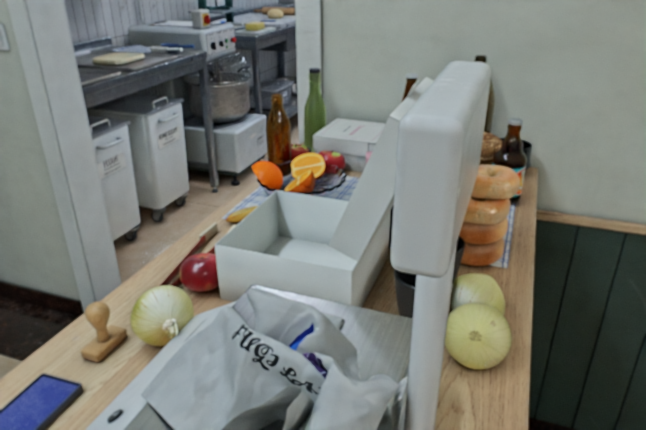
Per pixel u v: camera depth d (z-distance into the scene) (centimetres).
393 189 66.5
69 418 63.8
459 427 62.3
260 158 385.2
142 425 49.6
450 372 70.5
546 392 164.3
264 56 537.5
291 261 77.4
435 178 29.3
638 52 120.0
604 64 123.3
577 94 127.9
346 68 145.3
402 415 53.1
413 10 133.0
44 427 62.1
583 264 143.4
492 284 75.6
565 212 140.6
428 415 47.1
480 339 66.7
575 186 136.9
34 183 208.7
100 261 224.1
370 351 58.6
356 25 139.5
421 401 46.4
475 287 74.5
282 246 100.1
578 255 142.8
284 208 100.6
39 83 184.5
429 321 42.6
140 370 71.1
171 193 311.8
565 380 160.2
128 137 269.1
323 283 77.0
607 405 158.7
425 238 31.0
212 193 350.7
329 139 134.0
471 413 64.2
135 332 72.4
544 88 129.9
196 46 328.7
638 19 117.4
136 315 71.6
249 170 387.4
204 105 326.0
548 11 122.8
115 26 339.9
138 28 339.0
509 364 71.8
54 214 212.2
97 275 223.7
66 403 65.0
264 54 536.8
